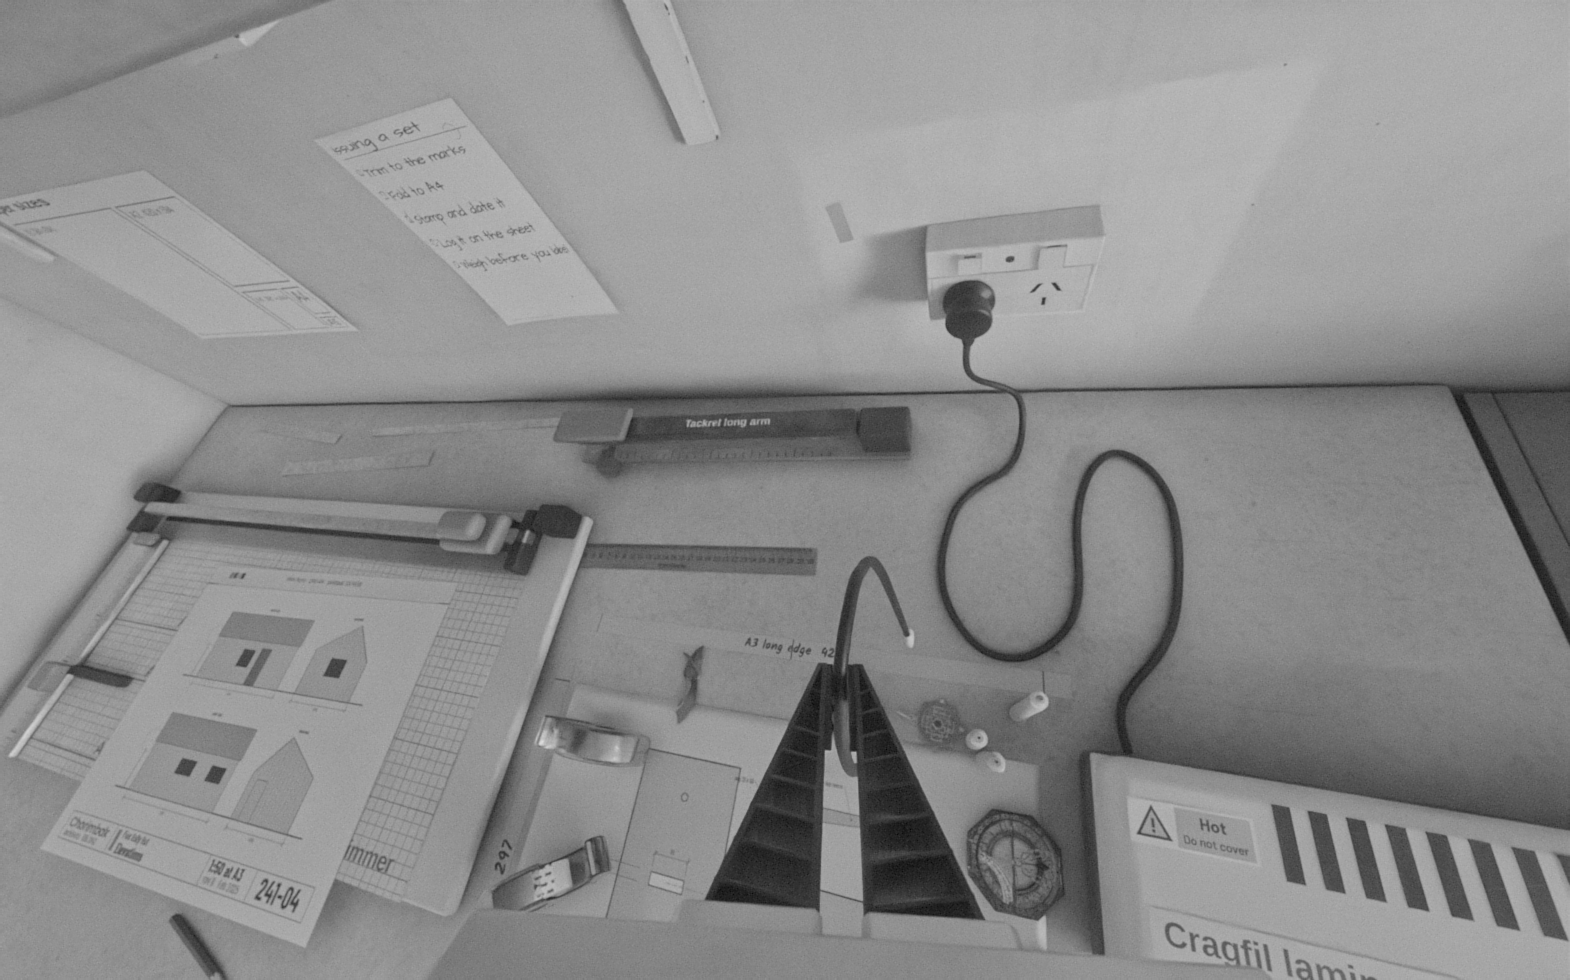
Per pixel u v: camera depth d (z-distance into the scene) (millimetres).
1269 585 418
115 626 728
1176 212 362
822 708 162
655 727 491
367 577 646
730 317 533
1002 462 524
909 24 291
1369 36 265
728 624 519
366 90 377
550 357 653
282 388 866
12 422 753
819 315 509
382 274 560
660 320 555
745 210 416
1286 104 297
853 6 288
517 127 384
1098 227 356
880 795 131
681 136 370
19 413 758
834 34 301
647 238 458
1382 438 446
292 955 480
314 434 850
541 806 484
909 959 77
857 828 413
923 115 332
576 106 363
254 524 753
